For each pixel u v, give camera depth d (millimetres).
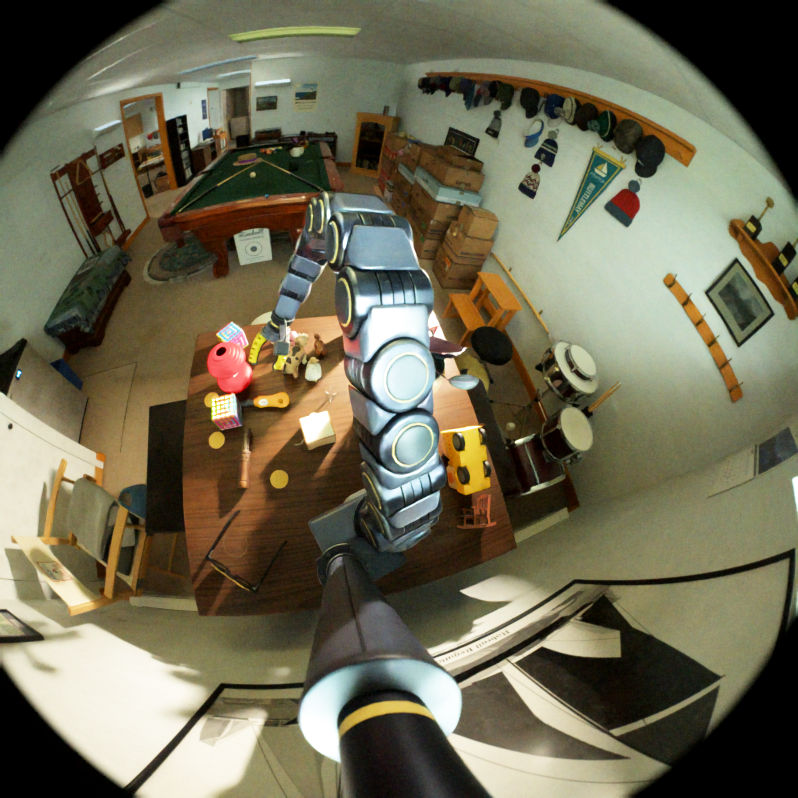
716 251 414
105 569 877
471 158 1692
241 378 629
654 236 725
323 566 367
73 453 880
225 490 556
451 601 747
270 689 310
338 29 699
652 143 392
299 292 428
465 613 613
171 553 1035
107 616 491
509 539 614
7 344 565
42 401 769
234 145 4802
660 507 644
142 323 1681
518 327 1986
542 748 88
